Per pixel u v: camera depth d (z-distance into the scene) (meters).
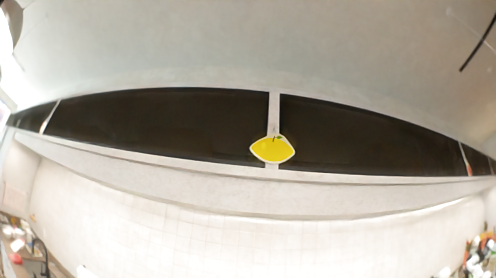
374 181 0.498
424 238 0.926
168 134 0.542
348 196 0.493
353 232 1.009
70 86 1.656
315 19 1.131
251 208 0.465
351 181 0.495
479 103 1.009
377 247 0.942
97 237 0.811
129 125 0.555
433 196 0.491
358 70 1.534
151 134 0.542
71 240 0.710
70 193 0.915
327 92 1.642
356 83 1.706
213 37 1.388
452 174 0.540
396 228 1.005
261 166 0.504
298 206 0.475
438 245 0.858
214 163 0.499
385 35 1.055
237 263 0.898
